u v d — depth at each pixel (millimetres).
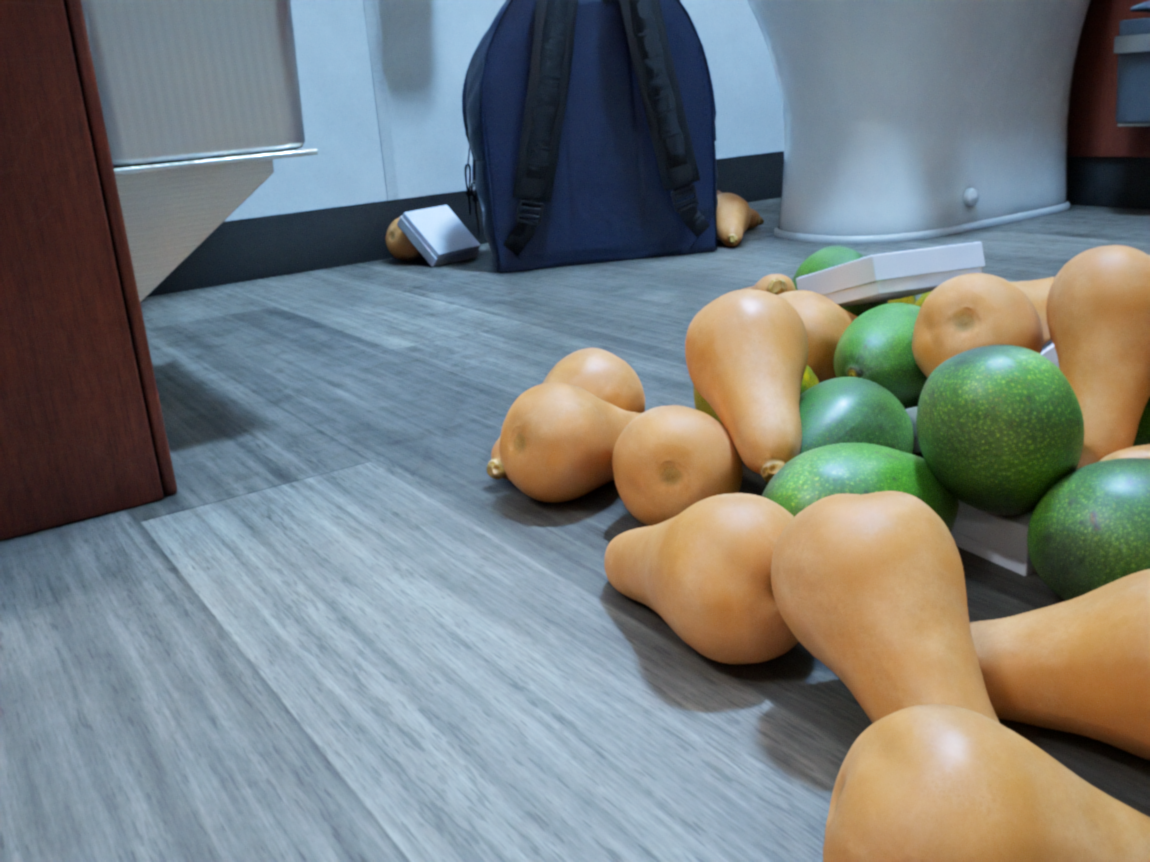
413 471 685
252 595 526
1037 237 1392
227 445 768
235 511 639
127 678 455
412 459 708
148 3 680
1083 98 1606
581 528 577
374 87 1560
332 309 1256
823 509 368
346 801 364
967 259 697
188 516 636
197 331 1187
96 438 635
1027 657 356
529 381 878
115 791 378
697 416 543
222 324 1216
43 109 582
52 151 589
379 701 424
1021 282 711
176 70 699
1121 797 337
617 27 1354
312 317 1217
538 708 411
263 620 499
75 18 584
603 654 447
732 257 1410
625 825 342
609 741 387
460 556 553
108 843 351
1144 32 1403
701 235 1451
